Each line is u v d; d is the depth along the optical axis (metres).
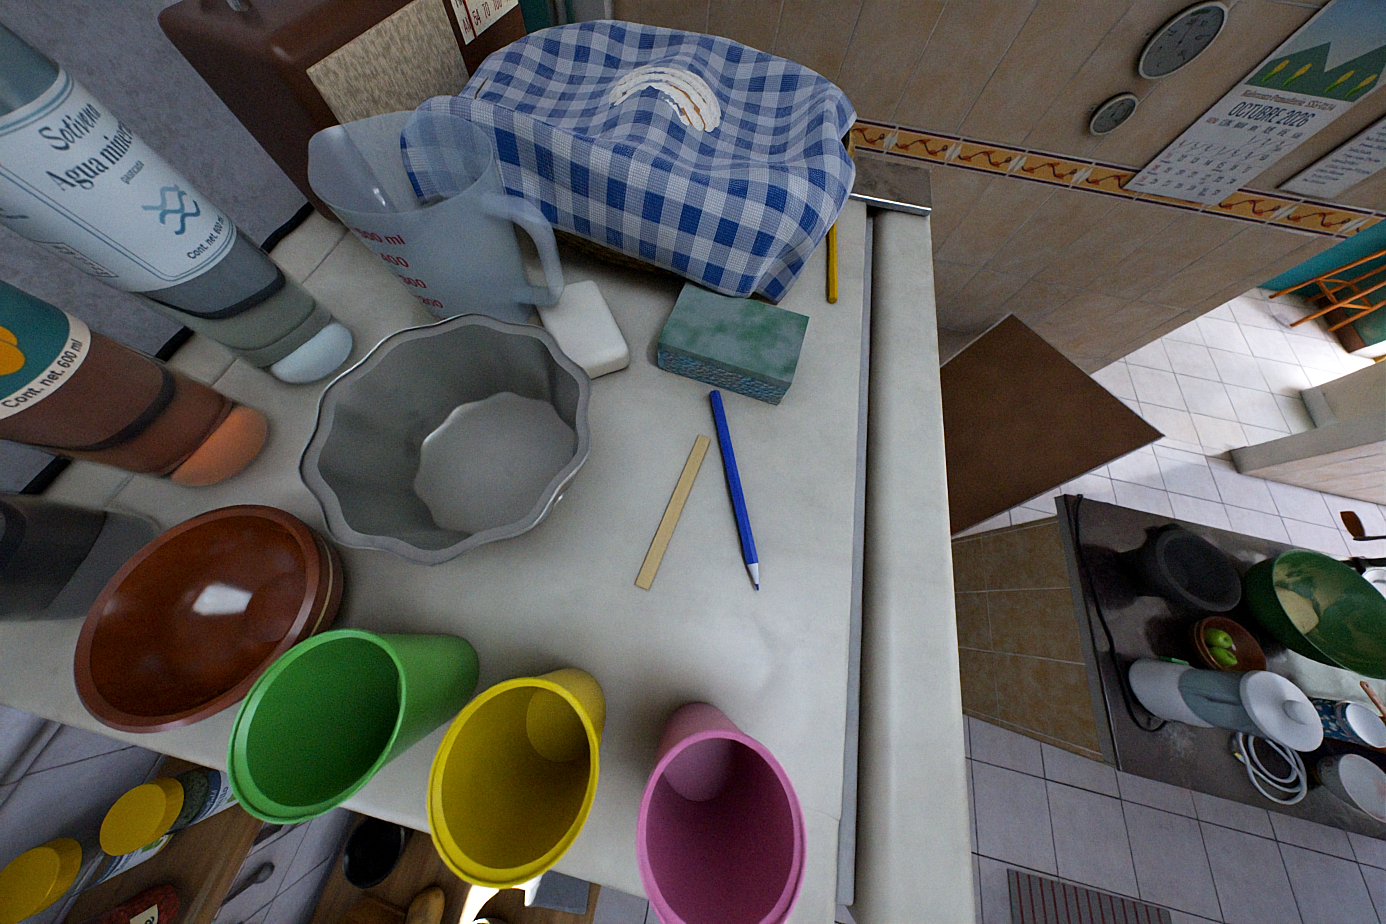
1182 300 1.355
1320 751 0.857
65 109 0.140
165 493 0.230
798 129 0.269
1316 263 2.546
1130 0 0.820
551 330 0.262
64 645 0.196
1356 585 0.920
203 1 0.212
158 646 0.176
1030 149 1.080
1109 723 0.865
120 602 0.170
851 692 0.217
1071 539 1.043
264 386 0.262
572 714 0.192
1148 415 2.258
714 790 0.182
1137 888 1.398
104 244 0.161
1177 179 1.059
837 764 0.190
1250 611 0.942
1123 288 1.365
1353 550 1.969
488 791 0.144
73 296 0.291
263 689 0.133
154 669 0.170
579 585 0.219
